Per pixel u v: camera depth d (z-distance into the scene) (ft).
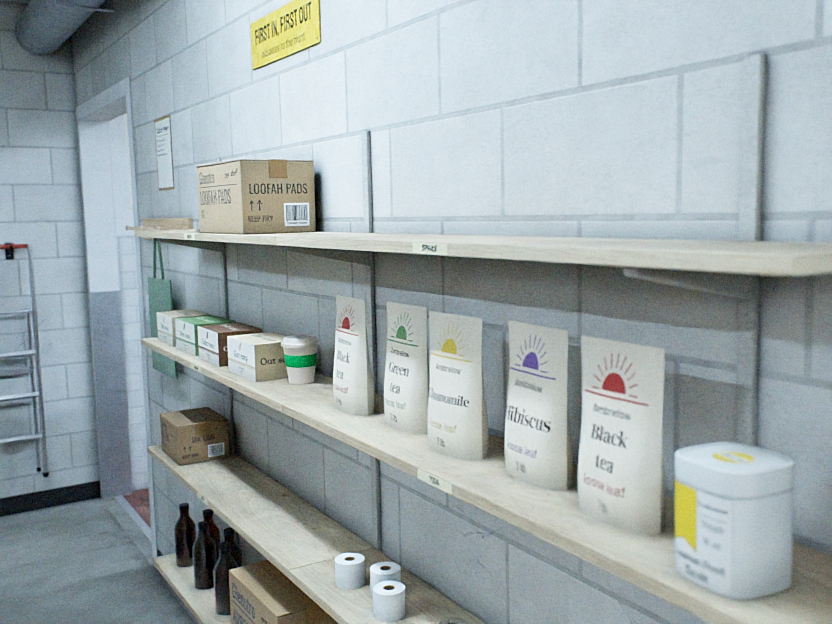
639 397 3.566
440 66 5.456
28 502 15.630
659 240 3.814
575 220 4.490
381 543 6.659
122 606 11.733
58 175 15.443
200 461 9.071
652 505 3.563
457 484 4.268
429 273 5.758
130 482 16.401
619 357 3.683
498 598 5.361
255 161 6.720
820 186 3.309
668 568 3.241
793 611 2.893
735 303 3.678
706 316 3.814
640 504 3.563
